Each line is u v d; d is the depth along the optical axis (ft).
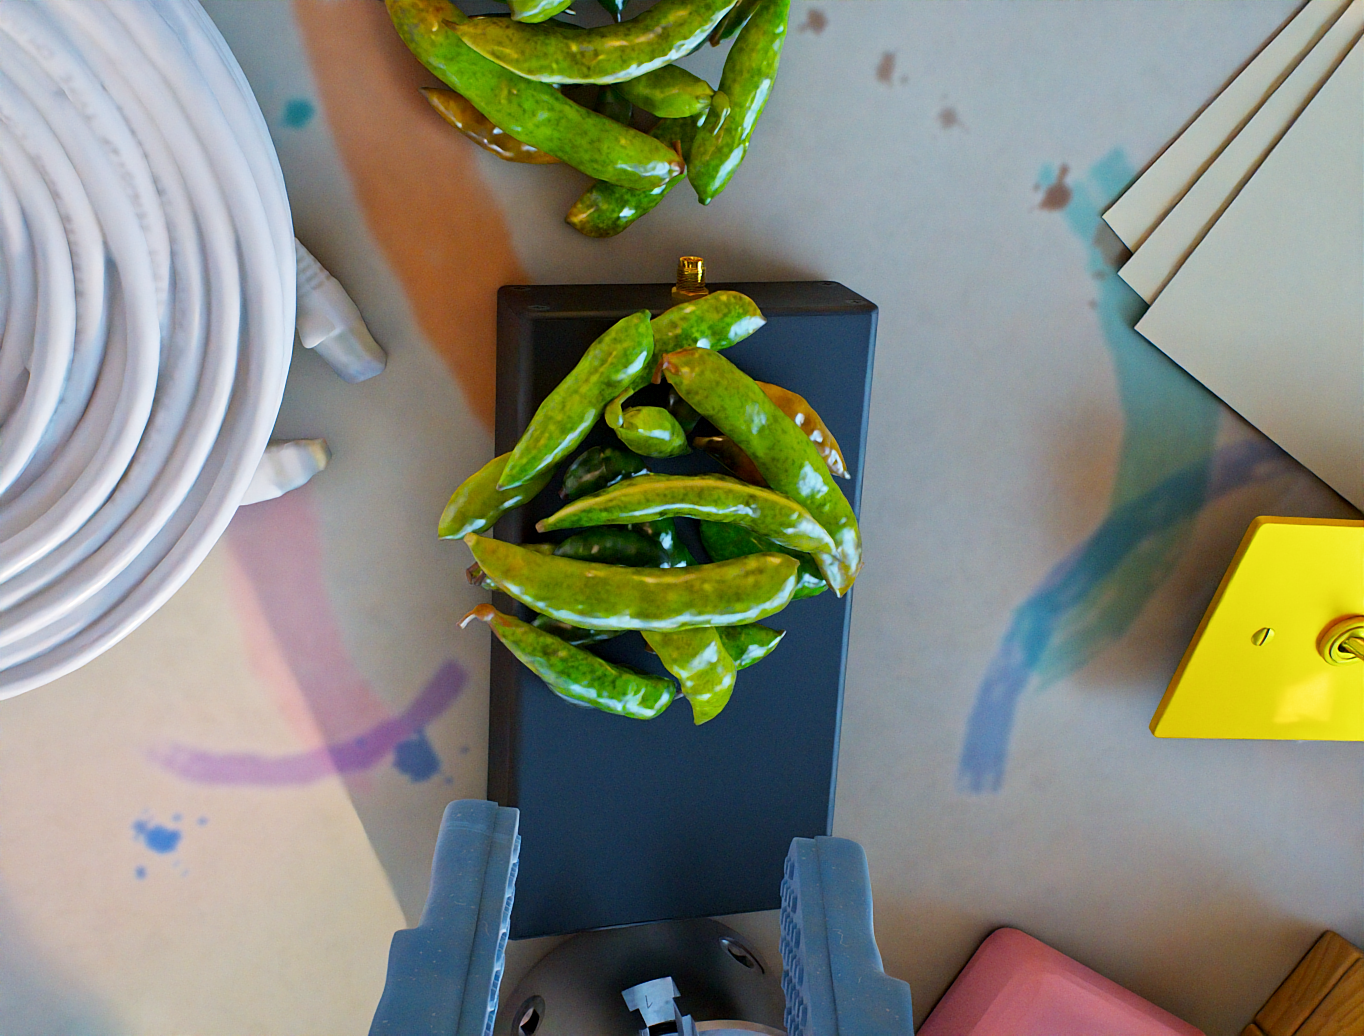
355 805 1.477
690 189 1.382
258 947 1.495
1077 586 1.603
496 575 1.258
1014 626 1.599
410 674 1.451
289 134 1.288
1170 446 1.581
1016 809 1.666
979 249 1.467
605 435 1.333
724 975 1.516
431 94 1.283
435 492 1.406
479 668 1.467
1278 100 1.492
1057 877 1.706
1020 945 1.659
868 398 1.385
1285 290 1.550
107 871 1.436
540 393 1.308
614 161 1.293
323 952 1.513
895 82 1.400
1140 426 1.566
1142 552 1.610
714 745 1.446
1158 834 1.722
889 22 1.383
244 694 1.418
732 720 1.443
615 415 1.264
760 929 1.631
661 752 1.434
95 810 1.416
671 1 1.268
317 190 1.305
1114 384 1.545
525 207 1.351
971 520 1.550
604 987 1.503
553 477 1.316
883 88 1.399
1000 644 1.601
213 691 1.410
